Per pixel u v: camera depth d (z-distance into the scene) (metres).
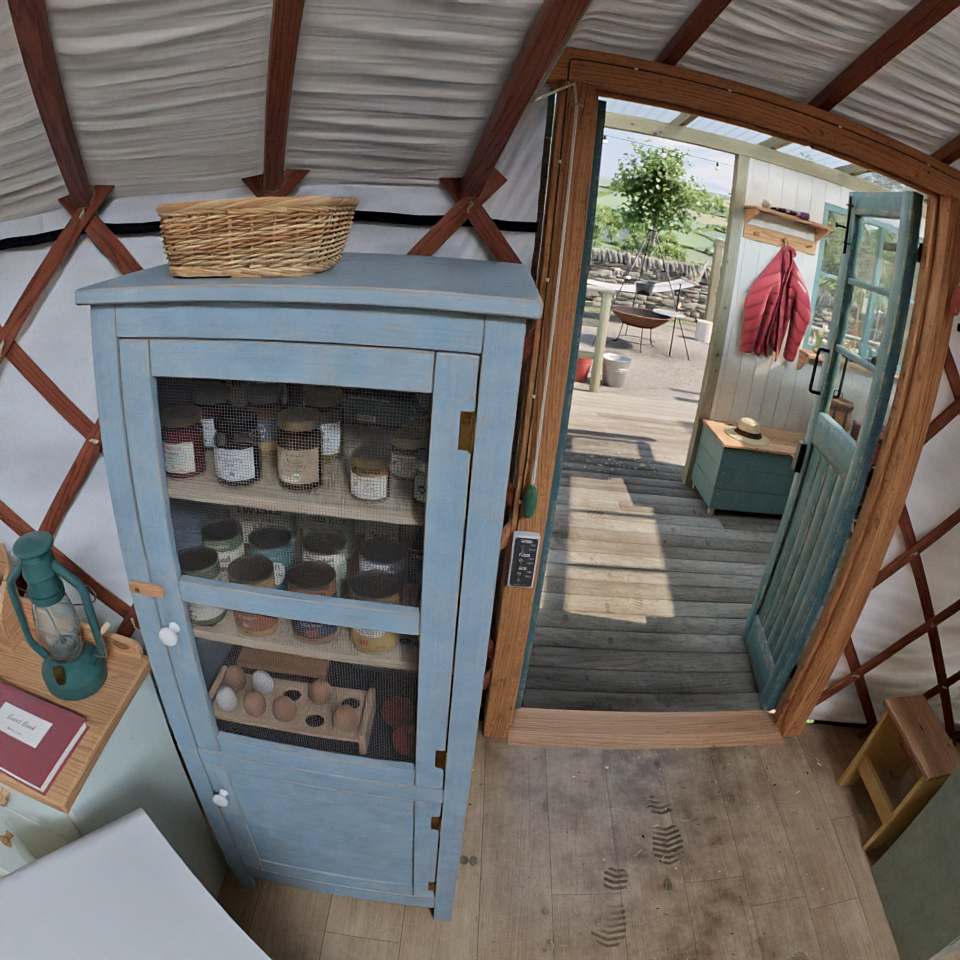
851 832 1.475
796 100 1.084
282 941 1.133
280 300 0.645
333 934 1.182
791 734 1.908
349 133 0.985
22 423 1.114
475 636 0.848
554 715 2.007
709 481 3.518
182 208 0.618
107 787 0.792
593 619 2.533
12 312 0.970
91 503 1.276
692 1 0.883
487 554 0.791
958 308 1.210
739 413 3.673
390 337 0.679
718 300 3.412
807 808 1.597
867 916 1.160
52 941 0.385
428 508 0.767
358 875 1.186
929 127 1.032
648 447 4.441
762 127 1.172
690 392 6.016
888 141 1.090
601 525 3.294
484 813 1.613
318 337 0.680
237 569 0.835
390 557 1.002
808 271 3.261
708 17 0.883
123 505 0.782
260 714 0.962
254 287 0.637
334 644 0.884
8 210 0.882
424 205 1.248
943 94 0.862
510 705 1.836
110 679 0.891
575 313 1.468
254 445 0.754
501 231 1.309
